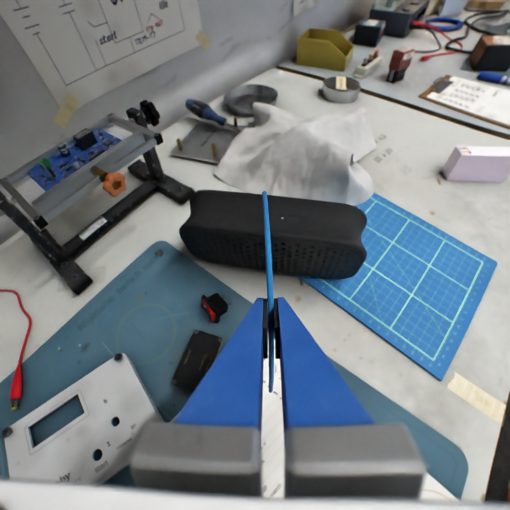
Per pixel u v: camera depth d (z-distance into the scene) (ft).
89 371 0.857
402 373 0.803
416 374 0.798
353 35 2.486
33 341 0.930
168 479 0.169
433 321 0.876
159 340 0.908
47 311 0.996
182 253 1.099
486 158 1.141
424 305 0.910
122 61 1.277
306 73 2.013
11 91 1.016
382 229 1.103
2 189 1.160
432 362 0.804
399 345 0.843
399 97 1.738
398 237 1.076
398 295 0.939
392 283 0.966
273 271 1.036
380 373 0.810
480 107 1.606
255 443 0.181
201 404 0.236
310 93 1.800
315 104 1.709
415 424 0.717
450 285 0.944
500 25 2.410
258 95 1.792
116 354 0.830
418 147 1.416
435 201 1.188
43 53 1.030
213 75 1.776
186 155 1.425
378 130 1.517
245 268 1.051
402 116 1.599
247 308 0.955
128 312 0.970
